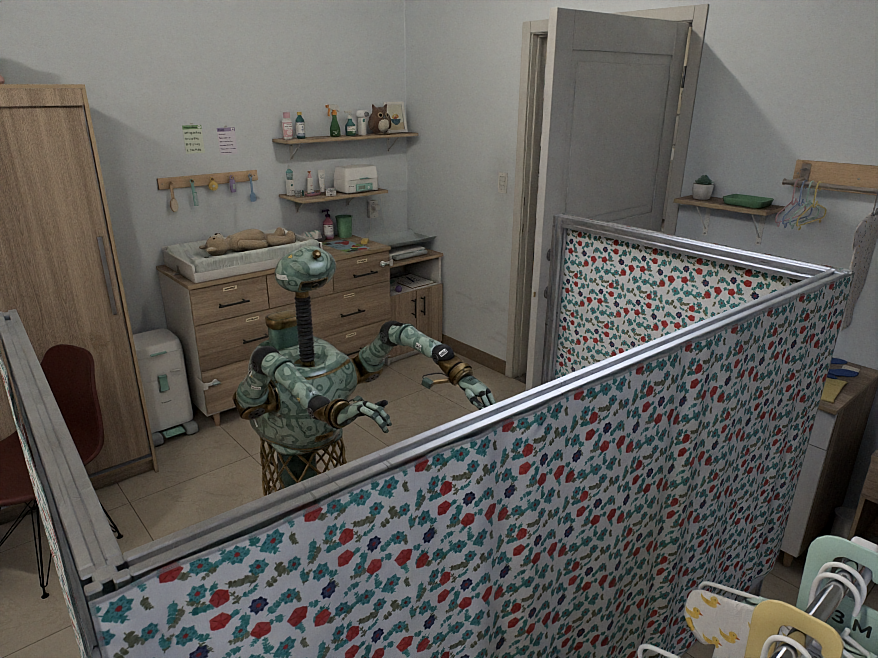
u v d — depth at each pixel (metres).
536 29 3.269
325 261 1.611
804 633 0.570
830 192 2.424
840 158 2.372
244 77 3.475
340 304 3.739
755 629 0.607
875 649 0.659
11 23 2.747
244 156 3.602
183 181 3.402
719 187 2.748
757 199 2.608
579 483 0.783
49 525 0.632
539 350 2.627
